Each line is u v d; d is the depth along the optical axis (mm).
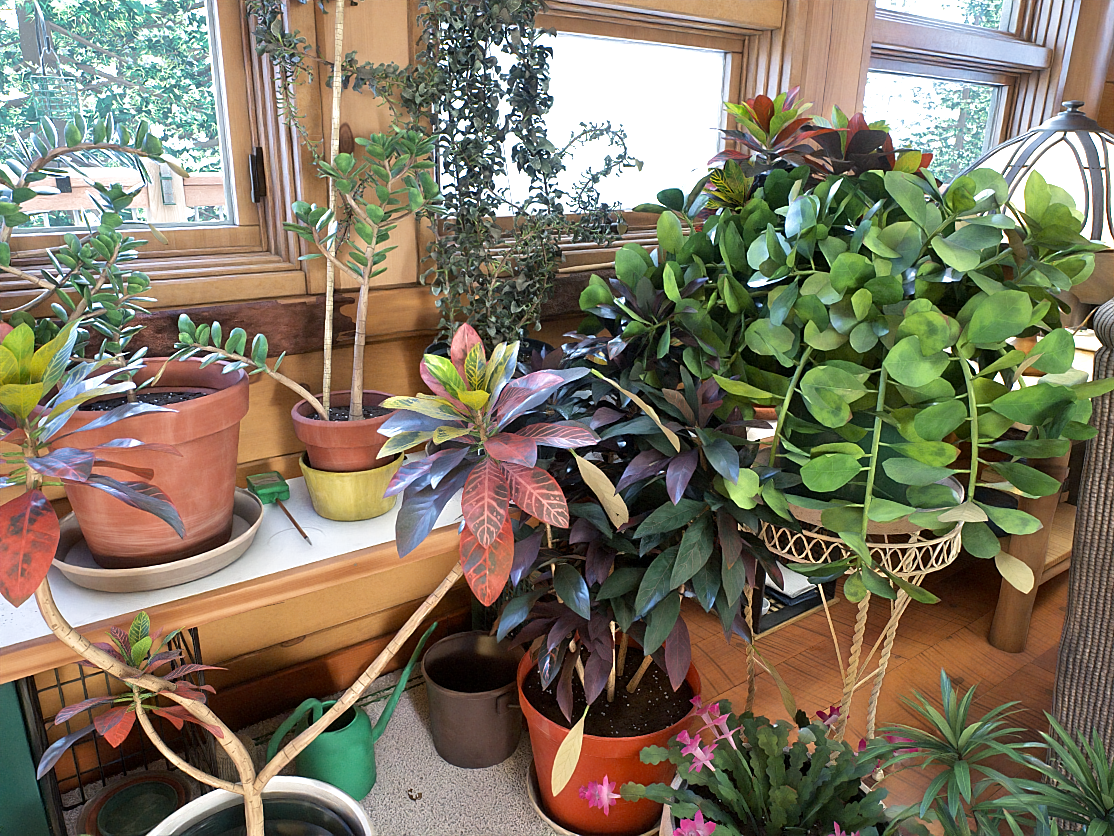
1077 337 1977
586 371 866
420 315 1455
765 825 1008
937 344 884
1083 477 998
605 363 1429
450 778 1379
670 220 1189
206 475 1048
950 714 806
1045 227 899
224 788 858
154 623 981
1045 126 1666
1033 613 1920
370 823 962
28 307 1003
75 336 729
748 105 1611
